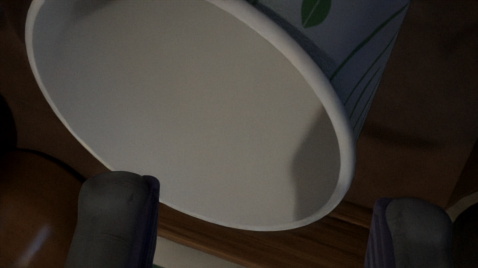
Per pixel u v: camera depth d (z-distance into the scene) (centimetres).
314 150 33.0
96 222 22.7
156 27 34.8
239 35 35.9
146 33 34.6
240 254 48.3
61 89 32.7
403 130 45.3
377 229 23.5
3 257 54.1
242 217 32.7
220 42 35.6
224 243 48.7
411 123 44.9
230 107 34.8
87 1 32.6
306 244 48.4
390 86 44.1
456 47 41.4
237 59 35.5
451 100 43.2
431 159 45.8
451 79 42.6
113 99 33.8
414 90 43.7
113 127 33.6
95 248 22.1
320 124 33.5
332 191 30.2
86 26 32.9
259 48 35.8
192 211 33.2
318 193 31.4
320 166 32.3
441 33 41.3
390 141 46.1
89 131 33.2
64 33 32.2
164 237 49.4
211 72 35.2
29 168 55.6
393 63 43.2
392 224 23.2
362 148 47.0
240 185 33.4
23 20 46.3
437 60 42.2
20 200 54.6
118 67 33.9
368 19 29.9
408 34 42.0
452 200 39.1
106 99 33.6
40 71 31.9
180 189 33.5
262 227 32.3
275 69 35.4
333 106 28.0
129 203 23.0
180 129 34.3
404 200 23.7
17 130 56.4
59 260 55.1
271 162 33.6
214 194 33.4
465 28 40.7
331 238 48.5
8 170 55.7
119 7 33.8
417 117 44.6
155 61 34.6
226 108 34.8
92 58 33.3
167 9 35.0
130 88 34.1
